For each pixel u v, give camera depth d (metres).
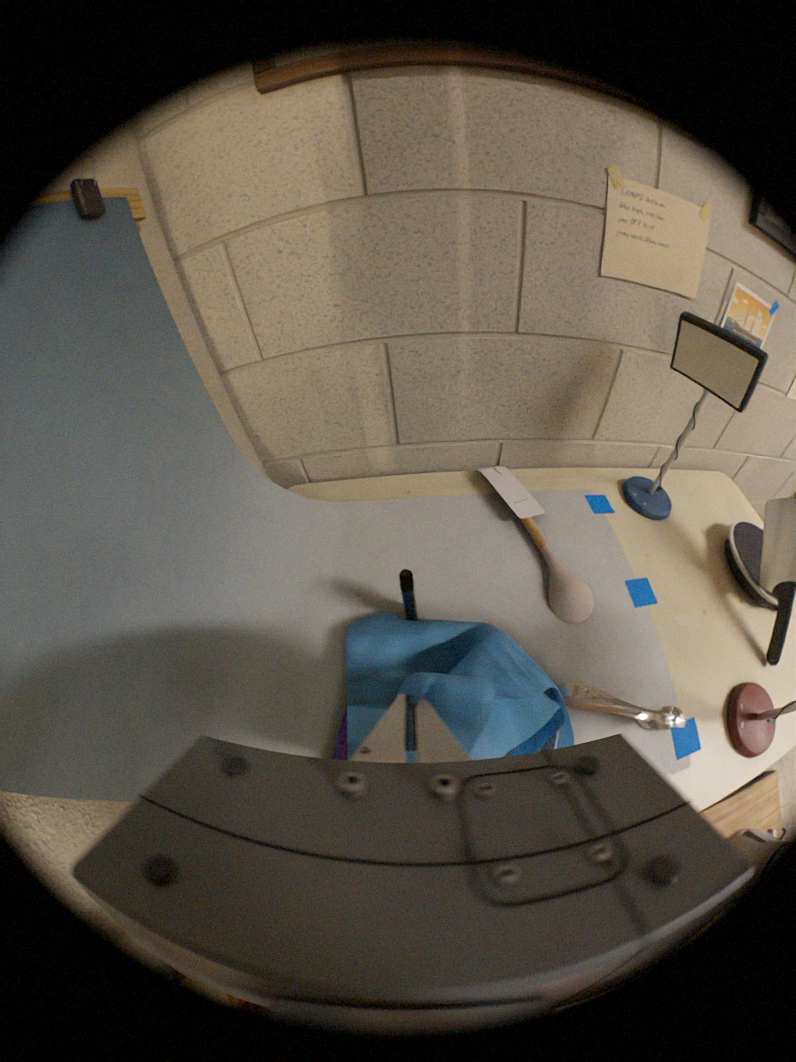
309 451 0.553
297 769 0.058
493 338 0.379
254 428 0.502
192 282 0.280
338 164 0.186
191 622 0.300
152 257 0.211
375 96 0.114
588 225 0.222
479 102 0.115
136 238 0.160
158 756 0.201
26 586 0.117
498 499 0.517
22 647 0.105
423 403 0.475
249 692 0.317
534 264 0.282
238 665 0.327
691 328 0.235
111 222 0.120
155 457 0.266
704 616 0.326
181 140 0.111
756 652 0.263
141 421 0.240
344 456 0.565
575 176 0.172
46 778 0.087
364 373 0.430
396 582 0.436
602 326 0.336
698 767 0.205
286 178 0.192
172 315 0.279
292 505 0.509
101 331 0.165
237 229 0.236
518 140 0.149
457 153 0.175
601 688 0.304
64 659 0.141
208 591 0.335
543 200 0.211
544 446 0.537
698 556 0.390
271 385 0.436
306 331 0.369
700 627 0.318
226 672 0.312
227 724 0.281
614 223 0.208
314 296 0.328
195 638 0.298
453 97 0.113
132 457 0.233
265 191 0.201
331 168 0.189
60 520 0.152
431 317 0.358
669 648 0.313
